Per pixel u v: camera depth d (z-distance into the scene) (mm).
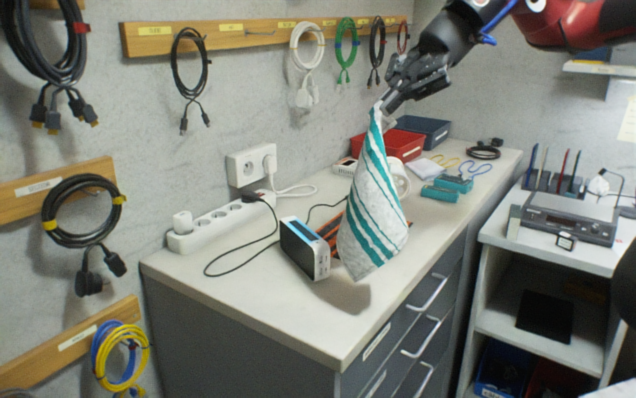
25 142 715
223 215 1085
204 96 1000
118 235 897
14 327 768
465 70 1754
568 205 1360
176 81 865
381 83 1709
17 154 709
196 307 882
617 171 1578
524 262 1836
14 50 630
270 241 1028
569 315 1512
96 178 767
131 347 924
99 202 846
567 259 1185
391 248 708
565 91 1587
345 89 1499
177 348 981
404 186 1235
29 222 748
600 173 1318
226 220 1050
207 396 975
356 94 1568
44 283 793
